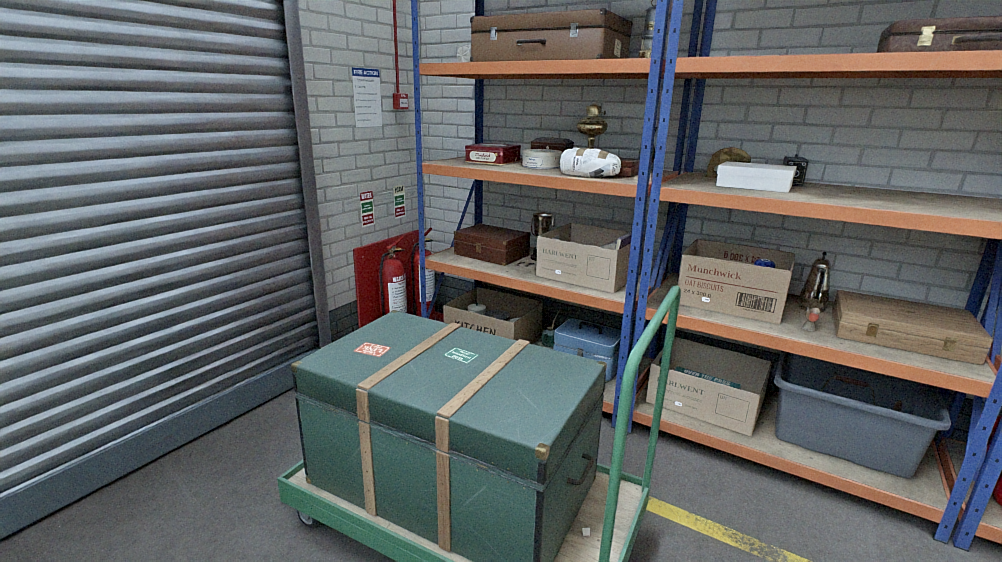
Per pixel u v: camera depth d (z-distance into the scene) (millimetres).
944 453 2075
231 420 2374
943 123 1931
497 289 3256
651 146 1959
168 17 1858
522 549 1337
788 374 2315
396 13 2858
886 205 1703
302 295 2602
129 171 1845
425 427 1378
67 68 1650
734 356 2439
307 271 2600
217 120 2075
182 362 2146
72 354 1804
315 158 2587
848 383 2202
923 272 2085
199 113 2025
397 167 3094
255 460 2127
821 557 1722
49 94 1622
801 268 2316
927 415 1978
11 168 1585
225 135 2118
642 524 1843
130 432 2026
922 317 1838
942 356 1761
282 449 2196
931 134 1957
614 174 2153
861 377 2173
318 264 2610
